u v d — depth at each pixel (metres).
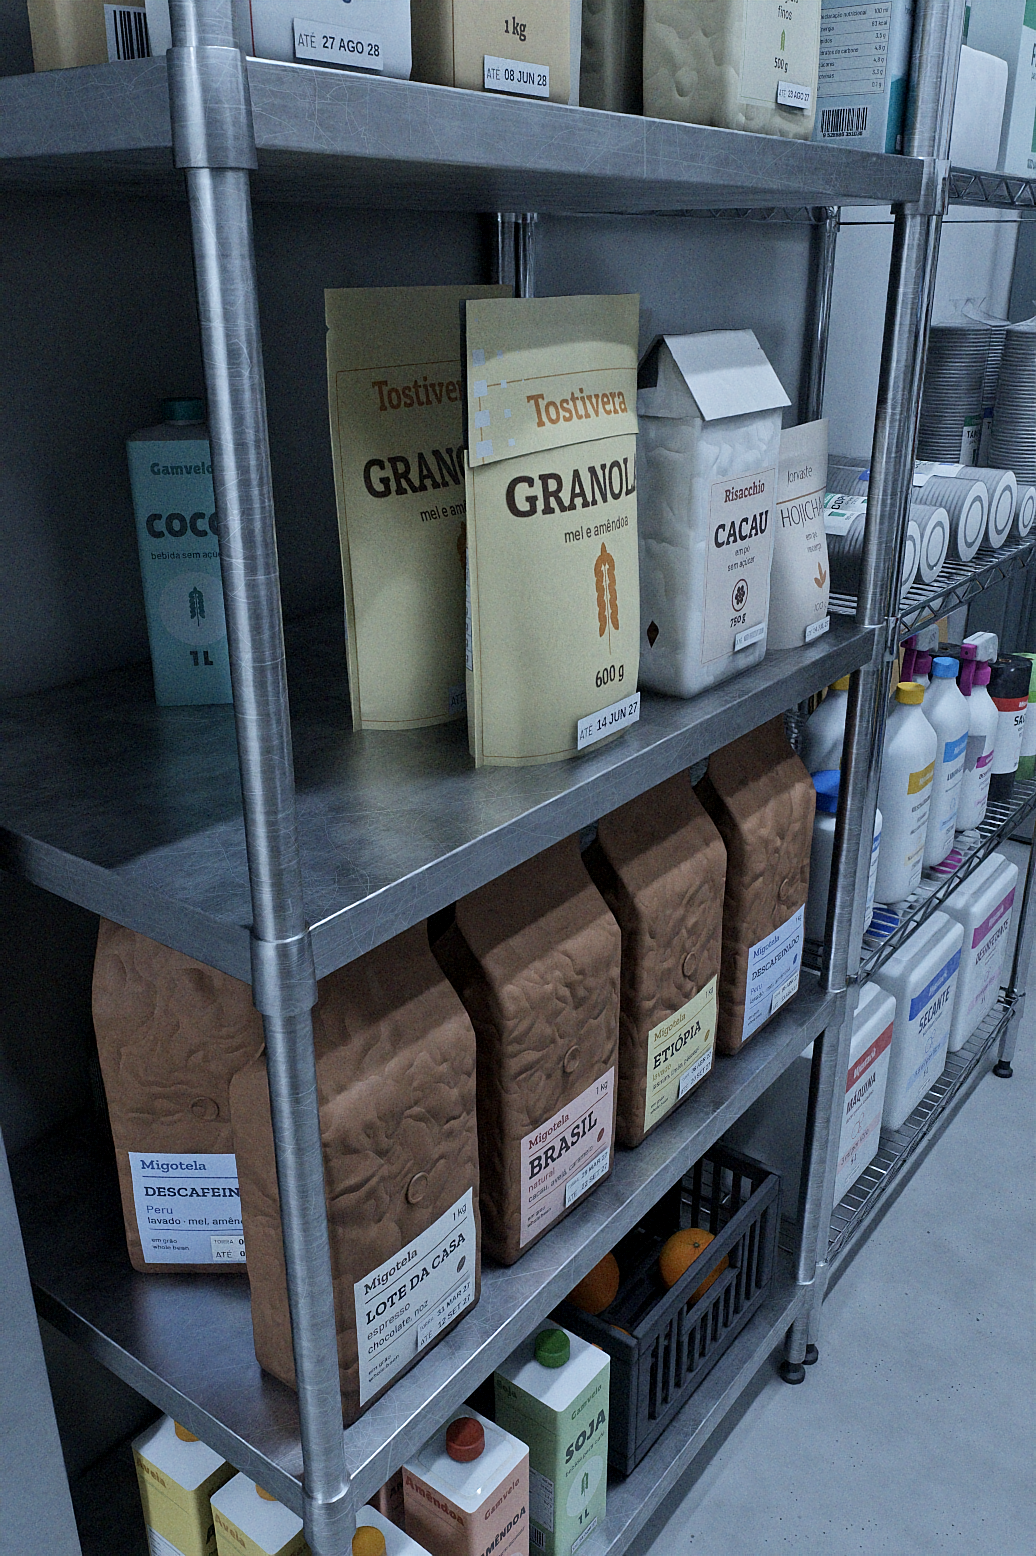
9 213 0.893
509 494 0.774
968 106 1.116
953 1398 1.482
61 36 0.586
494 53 0.639
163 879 0.687
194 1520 1.000
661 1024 1.046
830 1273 1.664
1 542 0.944
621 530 0.848
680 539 0.926
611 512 0.835
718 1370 1.332
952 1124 1.950
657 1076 1.063
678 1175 1.079
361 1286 0.784
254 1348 0.876
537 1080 0.902
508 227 1.266
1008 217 2.408
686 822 1.061
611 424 0.826
